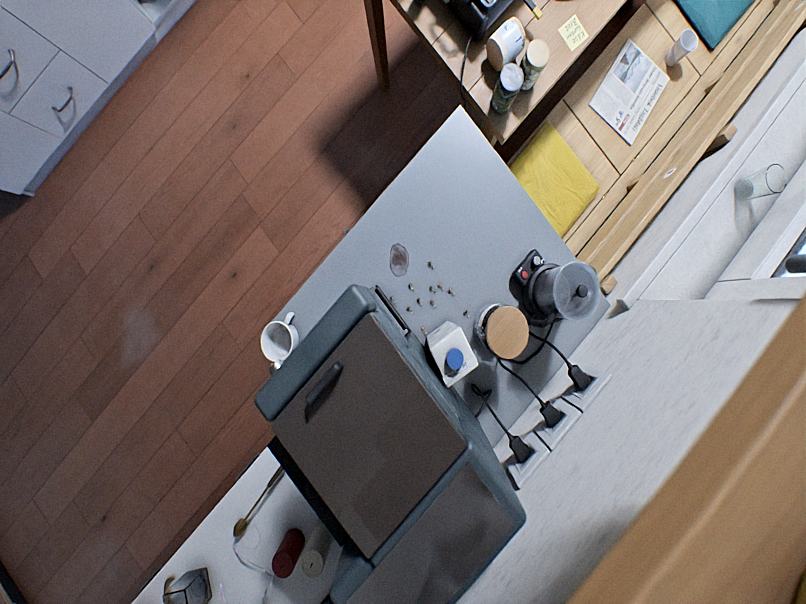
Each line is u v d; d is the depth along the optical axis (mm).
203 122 1661
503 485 390
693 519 136
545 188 1138
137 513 1595
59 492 1598
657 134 1188
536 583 394
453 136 741
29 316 1629
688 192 795
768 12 1204
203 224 1643
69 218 1646
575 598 154
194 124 1661
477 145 740
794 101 670
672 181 800
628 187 1169
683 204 774
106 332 1626
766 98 774
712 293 625
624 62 1190
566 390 628
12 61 1218
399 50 1672
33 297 1632
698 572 132
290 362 392
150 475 1601
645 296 656
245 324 1626
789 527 133
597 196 1180
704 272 658
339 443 460
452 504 384
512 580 427
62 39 1331
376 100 1663
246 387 1616
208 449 1606
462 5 839
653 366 491
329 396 462
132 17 1487
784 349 152
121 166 1655
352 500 429
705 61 1197
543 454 549
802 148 666
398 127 1658
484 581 466
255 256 1637
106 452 1605
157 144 1658
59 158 1650
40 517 1593
